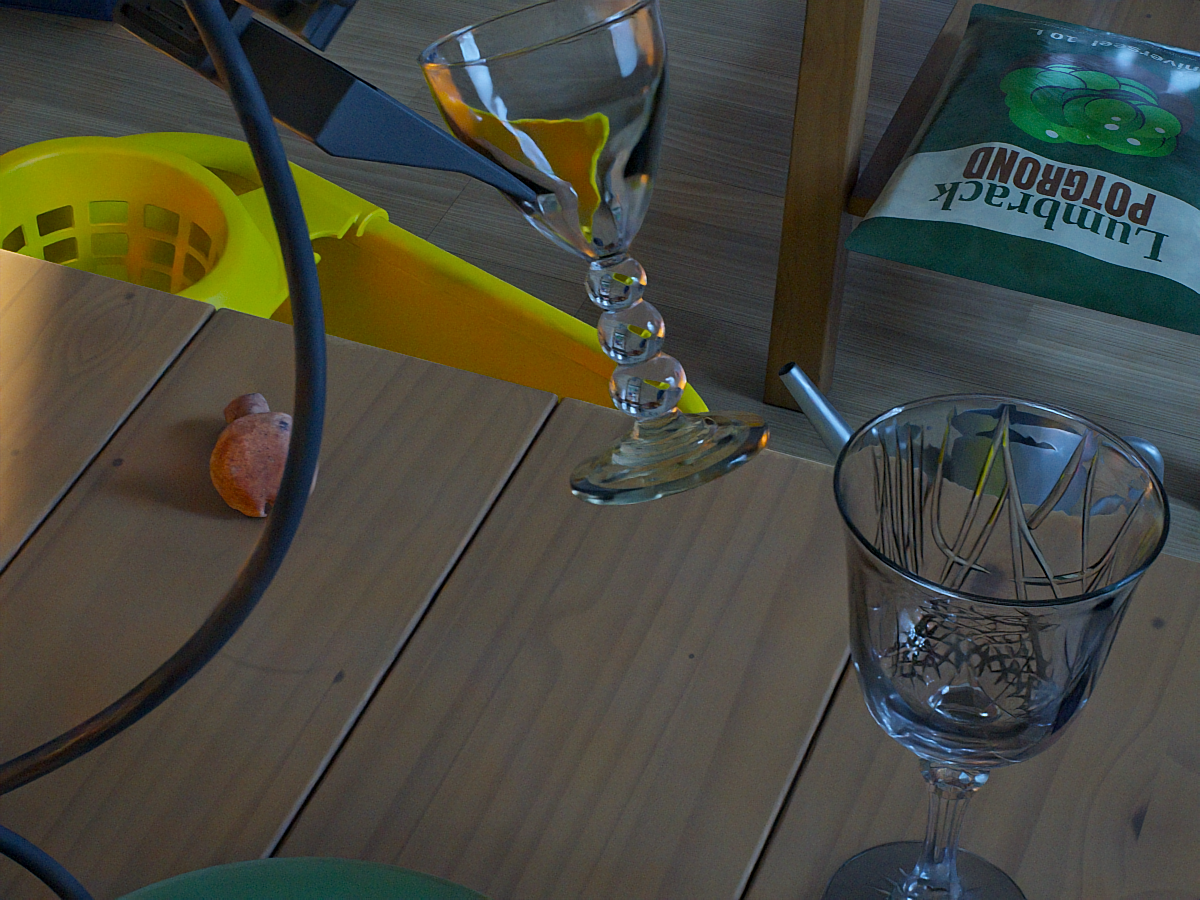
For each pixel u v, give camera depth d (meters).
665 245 2.578
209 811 0.971
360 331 1.855
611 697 1.023
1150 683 1.044
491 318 1.776
